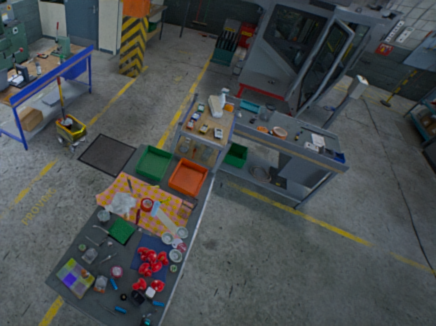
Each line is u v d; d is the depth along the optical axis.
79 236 1.796
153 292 1.488
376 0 4.329
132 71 4.912
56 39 3.562
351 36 2.308
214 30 6.934
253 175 3.018
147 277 1.592
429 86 4.639
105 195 2.048
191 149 2.493
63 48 3.666
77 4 5.376
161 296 1.506
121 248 1.735
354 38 4.897
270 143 2.479
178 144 2.542
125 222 1.873
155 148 2.354
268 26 3.302
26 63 3.634
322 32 2.939
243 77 4.120
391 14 2.565
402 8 4.163
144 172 2.154
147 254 1.614
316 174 2.472
